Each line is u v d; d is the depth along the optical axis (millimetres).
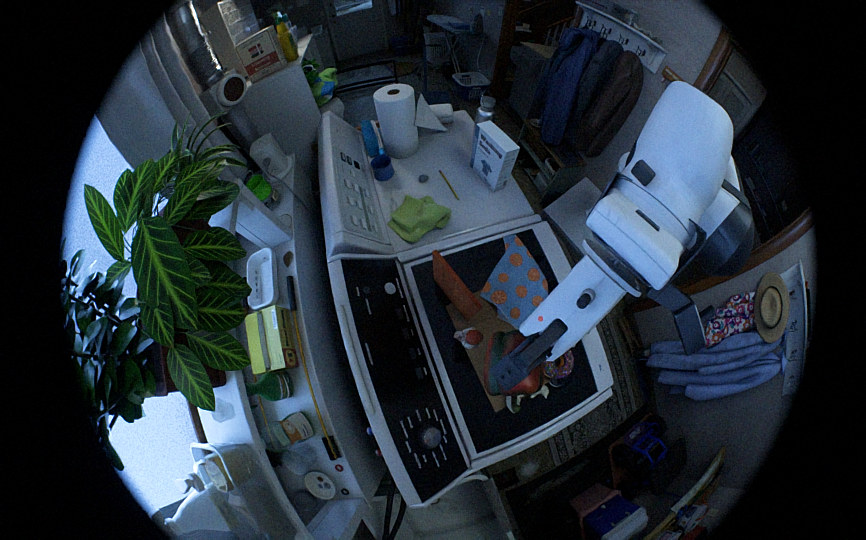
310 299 711
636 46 537
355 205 676
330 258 567
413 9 2209
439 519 721
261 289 628
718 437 433
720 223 103
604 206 111
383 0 2082
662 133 95
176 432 211
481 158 765
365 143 901
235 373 279
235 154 579
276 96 641
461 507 749
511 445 527
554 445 1264
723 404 501
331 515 338
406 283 700
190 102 271
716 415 536
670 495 553
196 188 221
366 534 575
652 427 1119
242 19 342
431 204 725
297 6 1545
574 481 1136
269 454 416
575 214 894
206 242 266
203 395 169
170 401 244
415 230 741
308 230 858
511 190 832
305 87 675
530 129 1628
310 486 423
